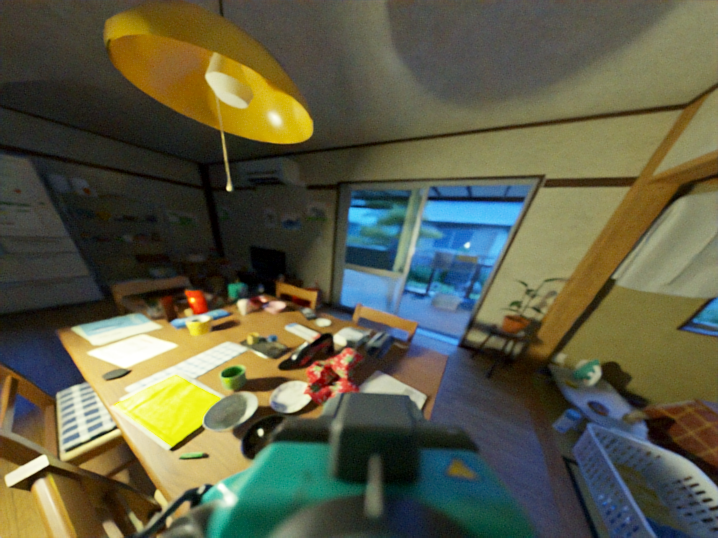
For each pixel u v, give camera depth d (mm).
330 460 74
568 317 1422
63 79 1290
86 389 757
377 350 891
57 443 629
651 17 654
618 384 1511
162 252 2963
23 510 680
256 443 455
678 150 941
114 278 2650
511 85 984
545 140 1265
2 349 1390
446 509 57
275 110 607
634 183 1147
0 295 1694
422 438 90
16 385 635
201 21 328
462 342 1990
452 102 1145
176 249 2797
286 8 736
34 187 1654
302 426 96
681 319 1248
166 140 2187
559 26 707
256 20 791
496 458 997
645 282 1214
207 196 3174
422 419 115
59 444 636
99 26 886
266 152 2250
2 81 1380
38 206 1697
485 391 1447
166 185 2753
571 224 1338
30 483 300
